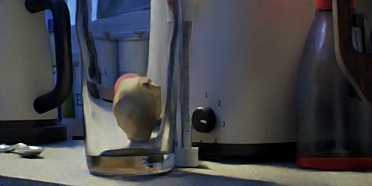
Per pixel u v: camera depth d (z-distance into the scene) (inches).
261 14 23.81
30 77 36.91
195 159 22.27
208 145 24.31
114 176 19.81
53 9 35.90
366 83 16.05
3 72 36.24
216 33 24.20
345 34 16.22
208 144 24.31
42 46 37.96
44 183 18.83
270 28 23.88
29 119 36.59
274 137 23.75
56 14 35.79
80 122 42.28
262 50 23.74
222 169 21.43
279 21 24.08
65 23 35.79
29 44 37.15
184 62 22.56
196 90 24.85
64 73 35.61
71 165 23.52
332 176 19.05
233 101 23.71
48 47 38.69
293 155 24.41
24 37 37.00
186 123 22.49
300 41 24.61
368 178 18.45
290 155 24.30
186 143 22.49
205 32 24.59
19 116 36.28
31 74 36.98
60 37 35.69
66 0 73.53
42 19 38.34
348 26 16.22
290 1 24.42
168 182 18.15
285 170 20.86
